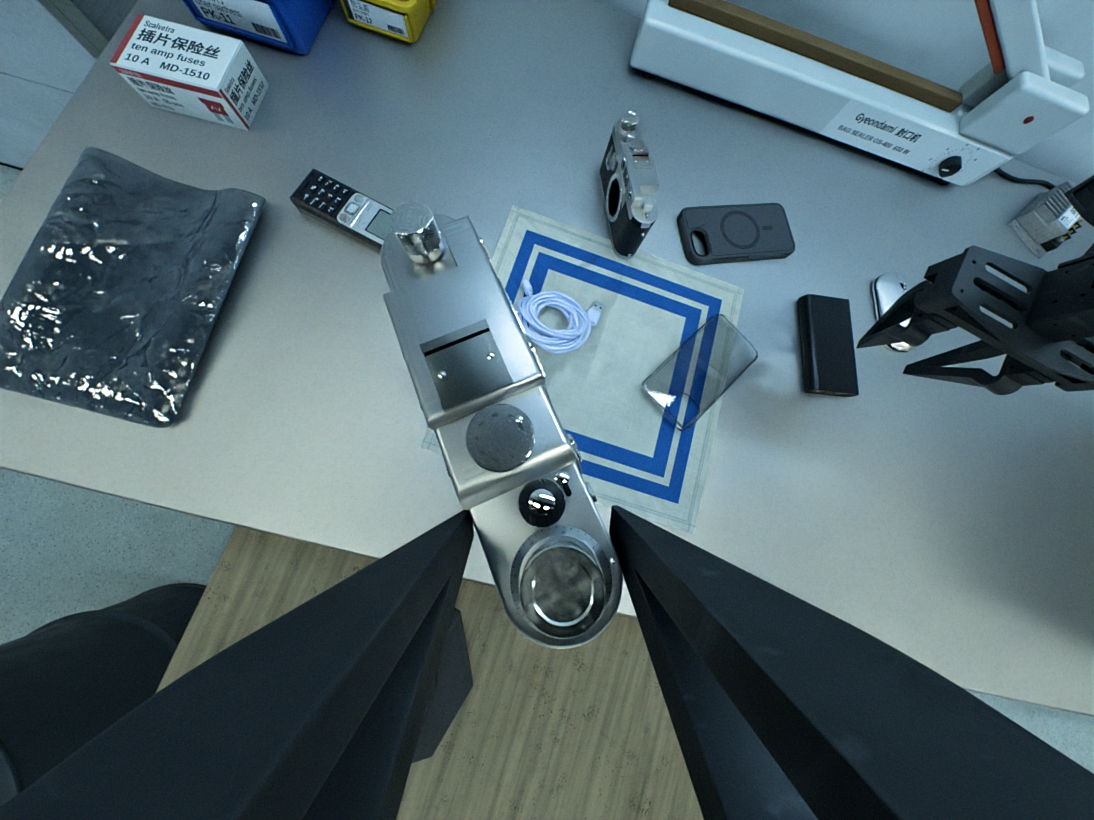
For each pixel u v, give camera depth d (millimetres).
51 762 528
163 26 348
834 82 425
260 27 386
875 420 419
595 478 364
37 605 923
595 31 473
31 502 962
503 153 421
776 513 383
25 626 912
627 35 479
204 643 387
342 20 427
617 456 371
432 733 391
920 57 476
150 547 980
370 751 54
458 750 399
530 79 445
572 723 418
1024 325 235
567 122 440
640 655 440
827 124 462
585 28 472
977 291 235
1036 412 451
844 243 460
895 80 425
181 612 855
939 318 257
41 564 940
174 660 381
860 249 462
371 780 51
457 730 402
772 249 430
